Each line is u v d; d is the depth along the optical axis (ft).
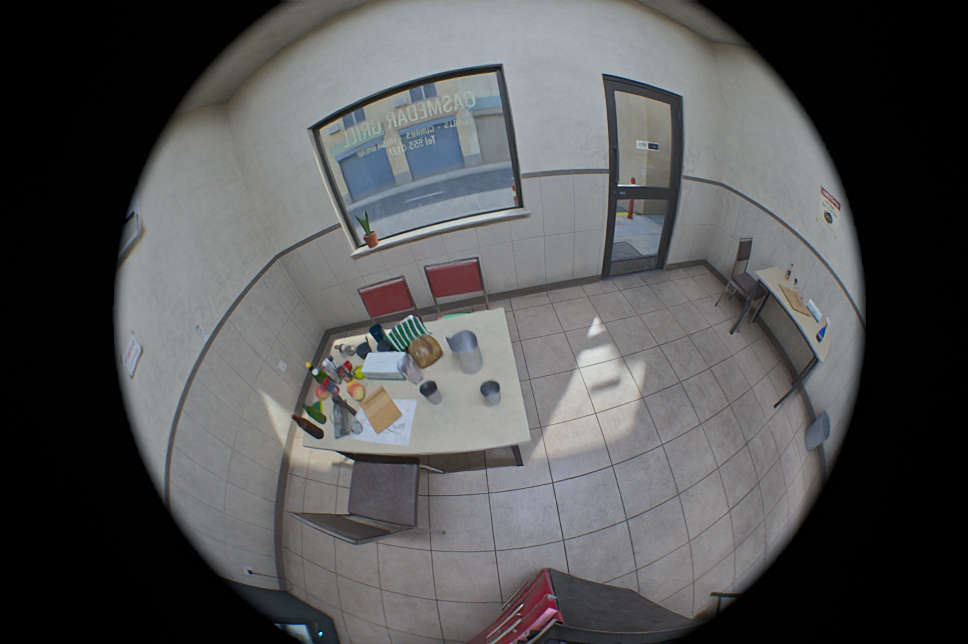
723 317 5.613
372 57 2.638
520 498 3.736
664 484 3.098
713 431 3.419
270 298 5.384
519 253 7.052
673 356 5.256
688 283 7.164
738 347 4.642
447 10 1.925
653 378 4.992
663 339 5.736
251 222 4.384
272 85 1.960
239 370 3.708
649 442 3.906
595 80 3.492
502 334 3.740
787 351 3.208
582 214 6.284
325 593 1.485
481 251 6.889
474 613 1.772
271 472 3.559
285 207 4.815
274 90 2.136
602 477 3.684
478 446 2.508
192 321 2.250
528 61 3.249
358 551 2.798
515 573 2.504
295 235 5.504
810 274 1.858
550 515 3.354
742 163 3.538
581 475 3.836
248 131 2.619
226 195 3.055
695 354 5.067
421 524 3.463
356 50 2.321
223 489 1.611
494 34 2.645
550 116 4.337
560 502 3.516
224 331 3.377
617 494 3.320
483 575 2.530
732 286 6.151
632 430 4.235
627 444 4.043
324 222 5.492
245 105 1.872
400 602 1.871
